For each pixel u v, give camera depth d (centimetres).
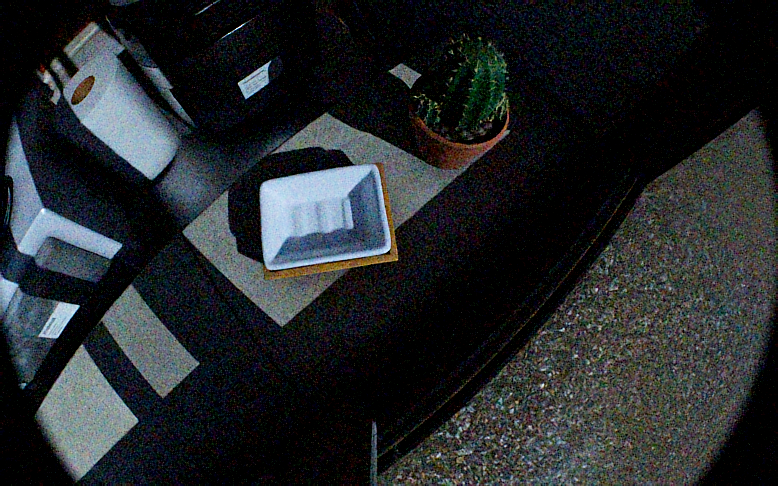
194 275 34.9
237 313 34.2
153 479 28.5
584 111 39.8
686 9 17.3
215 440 30.7
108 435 29.3
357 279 35.5
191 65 34.8
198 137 55.6
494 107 29.1
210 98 42.1
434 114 29.9
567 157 39.8
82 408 29.7
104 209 41.9
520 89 41.9
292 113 56.9
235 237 36.1
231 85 42.2
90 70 33.6
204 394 31.9
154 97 57.8
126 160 44.0
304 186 33.4
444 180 38.3
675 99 25.3
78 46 156.4
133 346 32.5
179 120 56.4
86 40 159.5
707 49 17.8
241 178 37.7
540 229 35.0
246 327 34.1
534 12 34.1
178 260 35.2
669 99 26.1
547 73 40.4
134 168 46.9
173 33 28.8
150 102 44.8
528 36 38.0
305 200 34.7
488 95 25.8
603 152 38.9
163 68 33.4
